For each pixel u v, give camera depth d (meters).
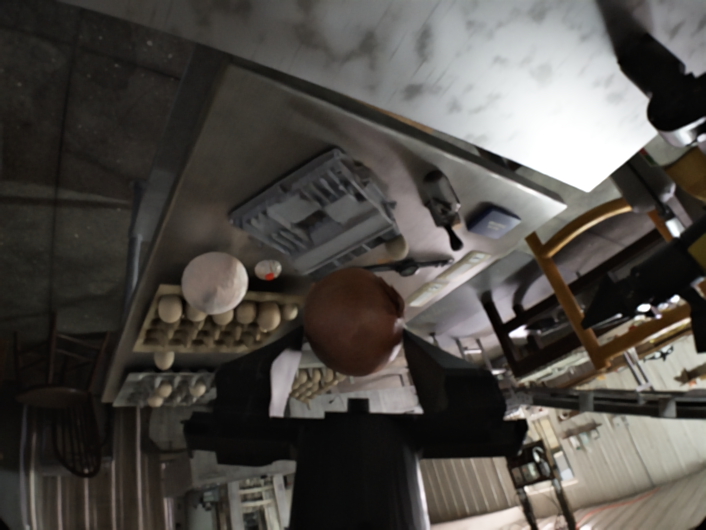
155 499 3.220
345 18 0.357
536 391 3.850
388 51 0.396
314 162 0.525
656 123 0.427
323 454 0.153
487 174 0.657
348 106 0.487
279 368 0.207
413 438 0.184
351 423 0.163
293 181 0.544
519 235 0.875
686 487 3.457
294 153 0.514
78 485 2.939
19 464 2.469
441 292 1.034
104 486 3.053
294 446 0.177
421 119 0.483
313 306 0.252
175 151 1.178
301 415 2.811
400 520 0.127
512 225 0.799
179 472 2.219
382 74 0.417
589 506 4.775
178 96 1.034
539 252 2.258
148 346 0.819
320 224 0.630
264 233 0.592
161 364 0.850
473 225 0.764
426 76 0.433
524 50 0.433
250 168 0.516
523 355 6.050
